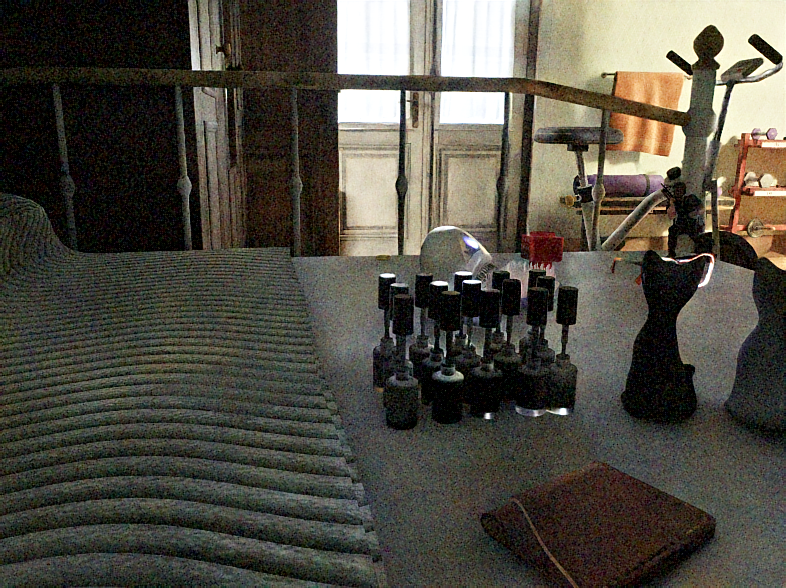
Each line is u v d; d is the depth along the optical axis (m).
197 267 0.824
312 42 2.564
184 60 1.089
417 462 0.389
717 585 0.284
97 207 1.123
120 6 1.053
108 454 0.347
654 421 0.443
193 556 0.262
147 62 1.079
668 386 0.434
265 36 2.536
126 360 0.491
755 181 4.237
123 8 1.054
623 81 3.994
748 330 0.668
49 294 0.681
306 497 0.306
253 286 0.720
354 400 0.476
